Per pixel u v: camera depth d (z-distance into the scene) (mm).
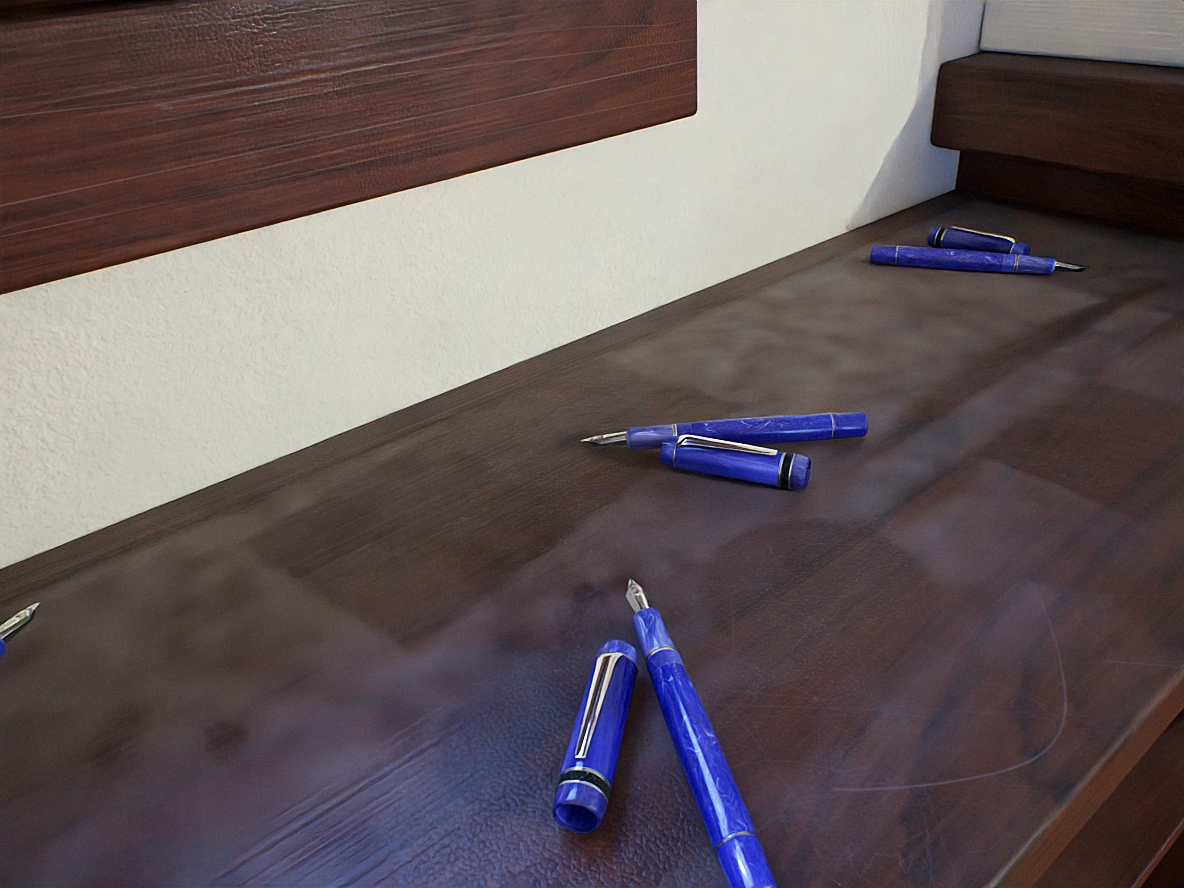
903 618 320
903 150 673
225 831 262
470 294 477
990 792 258
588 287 526
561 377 492
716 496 389
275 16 351
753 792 263
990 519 364
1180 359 468
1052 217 661
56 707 308
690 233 563
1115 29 609
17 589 363
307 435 446
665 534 369
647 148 517
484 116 424
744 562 351
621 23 453
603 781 255
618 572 350
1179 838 768
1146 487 376
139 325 378
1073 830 270
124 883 250
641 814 259
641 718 289
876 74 621
